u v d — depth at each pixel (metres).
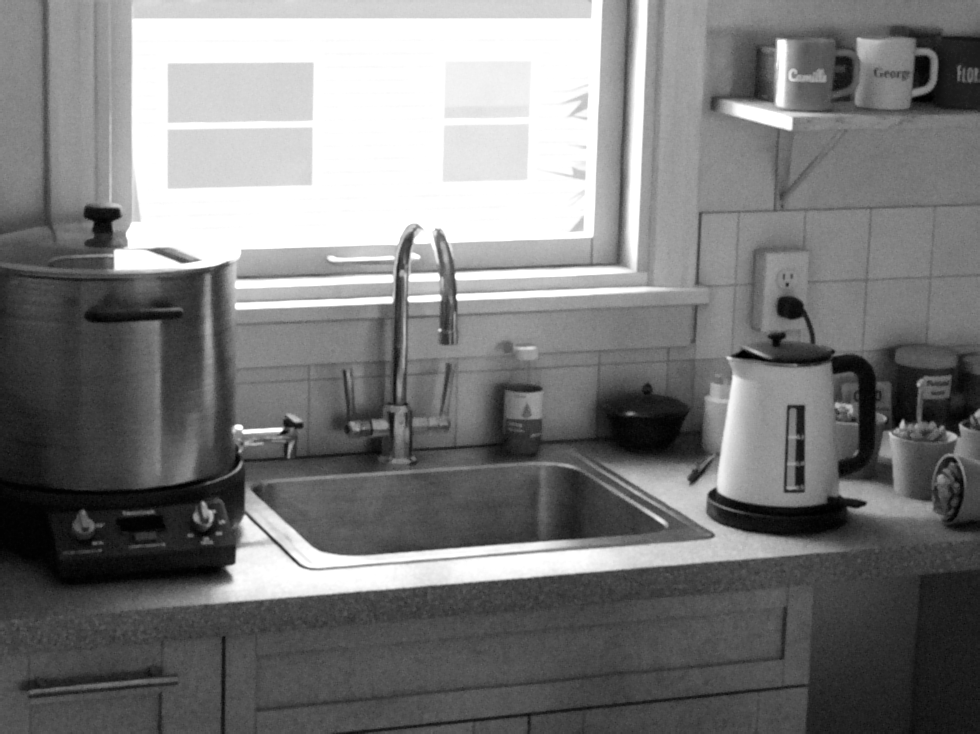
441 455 3.525
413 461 3.467
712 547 3.119
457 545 3.477
